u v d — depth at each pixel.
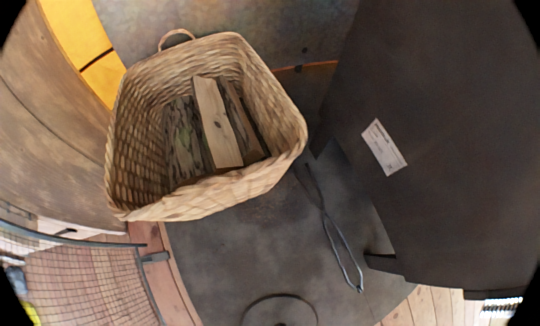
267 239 0.388
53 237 0.084
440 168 0.138
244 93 0.479
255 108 0.424
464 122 0.094
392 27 0.130
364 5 0.144
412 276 0.196
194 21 0.323
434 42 0.092
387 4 0.115
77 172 0.233
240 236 0.387
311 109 0.573
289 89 0.612
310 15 0.423
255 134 0.438
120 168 0.225
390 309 0.286
